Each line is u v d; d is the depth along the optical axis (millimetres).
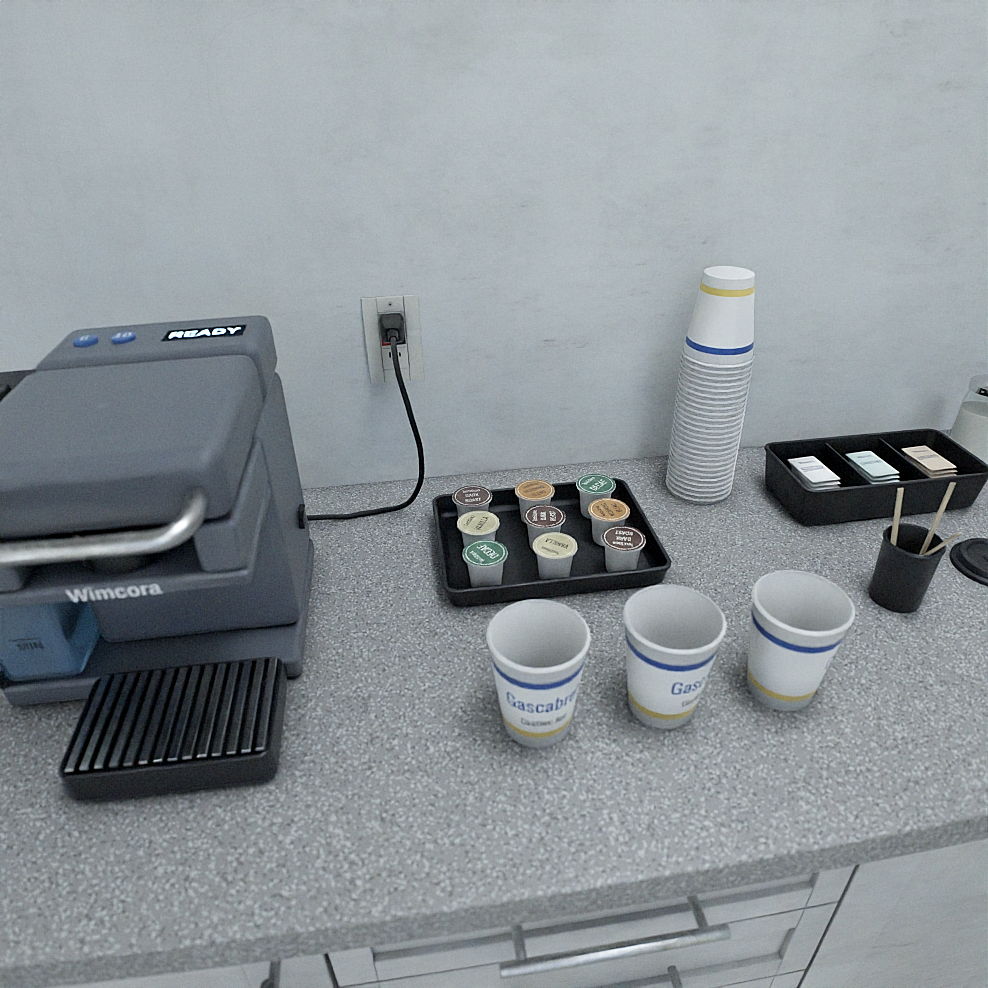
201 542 514
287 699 693
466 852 556
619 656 732
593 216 886
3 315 845
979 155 911
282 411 745
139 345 652
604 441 1058
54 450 482
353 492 1011
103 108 751
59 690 677
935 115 877
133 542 446
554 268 913
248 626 727
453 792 602
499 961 653
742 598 802
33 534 490
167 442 487
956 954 836
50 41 712
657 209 892
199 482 484
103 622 697
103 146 769
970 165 917
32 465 468
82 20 707
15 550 439
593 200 876
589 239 900
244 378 592
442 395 983
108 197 796
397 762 629
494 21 762
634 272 931
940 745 626
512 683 592
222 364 606
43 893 530
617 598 808
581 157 848
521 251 896
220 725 613
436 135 813
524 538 904
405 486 1022
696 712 668
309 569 827
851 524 918
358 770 623
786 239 936
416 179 835
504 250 893
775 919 690
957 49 839
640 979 732
